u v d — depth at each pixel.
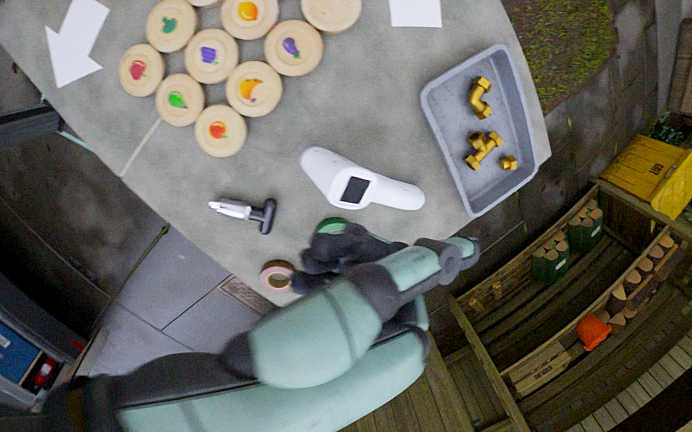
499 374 1.108
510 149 0.347
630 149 1.242
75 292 1.389
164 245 1.274
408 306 0.093
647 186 1.023
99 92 0.237
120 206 1.121
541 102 1.088
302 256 0.132
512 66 0.254
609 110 1.126
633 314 0.871
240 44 0.246
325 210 0.367
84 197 1.058
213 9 0.220
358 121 0.309
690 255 0.676
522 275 1.639
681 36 0.760
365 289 0.076
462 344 1.989
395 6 0.239
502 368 1.153
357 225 0.130
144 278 1.377
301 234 0.383
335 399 0.059
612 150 1.300
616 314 0.954
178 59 0.242
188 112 0.260
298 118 0.299
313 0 0.218
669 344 0.686
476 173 0.362
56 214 1.069
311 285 0.135
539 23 0.860
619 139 1.254
